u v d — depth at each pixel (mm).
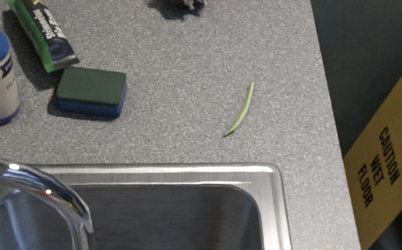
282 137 1146
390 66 1877
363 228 1879
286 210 1062
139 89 1195
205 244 1185
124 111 1166
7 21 1279
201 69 1227
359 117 2018
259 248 1043
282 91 1204
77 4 1311
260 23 1299
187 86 1203
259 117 1169
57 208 689
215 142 1135
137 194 1092
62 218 1124
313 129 1158
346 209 1070
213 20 1300
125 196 1095
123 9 1308
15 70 1210
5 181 656
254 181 1091
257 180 1092
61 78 1160
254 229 1082
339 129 2052
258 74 1225
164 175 1091
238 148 1130
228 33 1281
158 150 1122
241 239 1141
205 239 1176
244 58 1246
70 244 1171
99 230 1149
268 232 1039
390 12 1744
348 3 1719
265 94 1199
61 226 1138
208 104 1181
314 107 1186
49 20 1203
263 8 1323
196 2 1305
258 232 1054
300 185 1093
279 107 1183
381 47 1827
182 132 1145
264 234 1037
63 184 686
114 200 1100
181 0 1279
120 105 1145
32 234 1141
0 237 1060
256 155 1123
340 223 1055
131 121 1154
